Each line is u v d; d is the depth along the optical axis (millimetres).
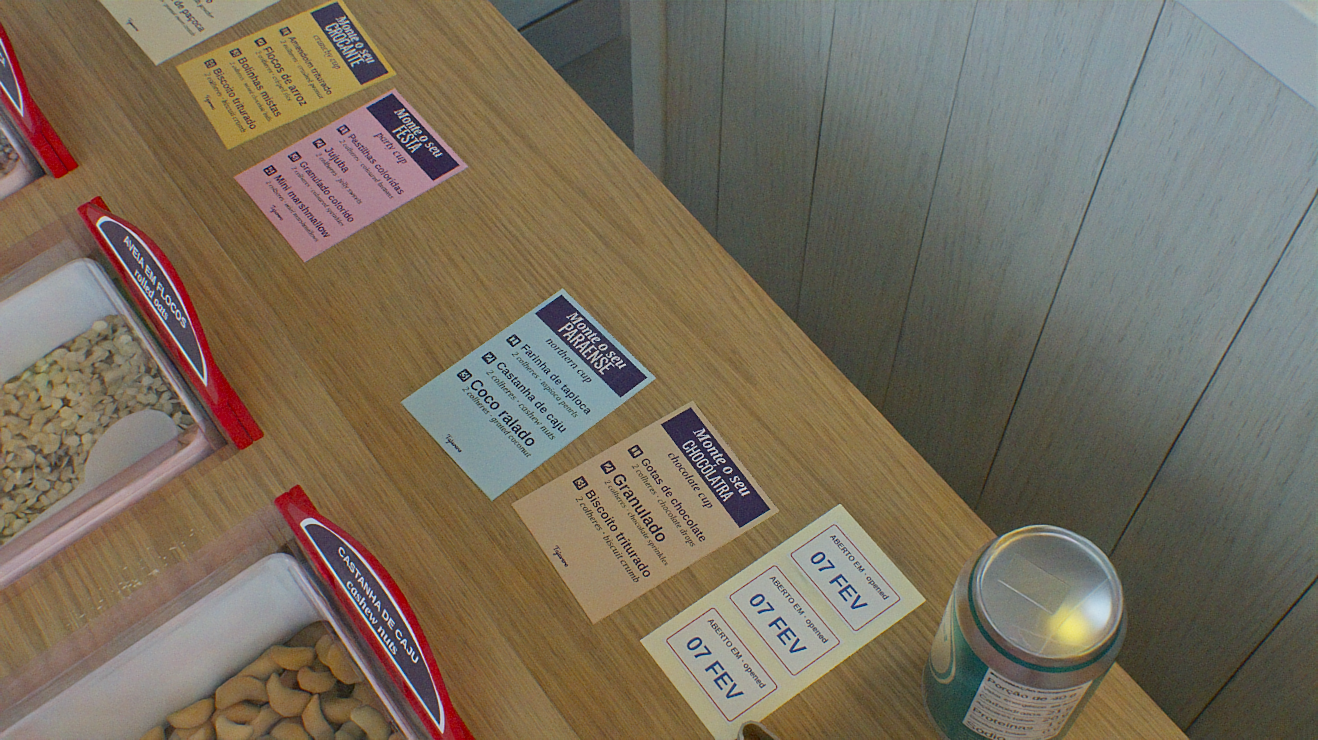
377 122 852
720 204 1256
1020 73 833
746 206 1216
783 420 749
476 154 841
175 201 743
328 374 764
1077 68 791
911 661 682
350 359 769
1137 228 819
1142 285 842
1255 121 706
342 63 876
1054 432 1002
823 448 741
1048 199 872
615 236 810
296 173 832
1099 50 770
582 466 734
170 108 859
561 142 845
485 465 735
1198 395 852
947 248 993
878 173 1017
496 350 770
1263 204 730
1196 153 750
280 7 901
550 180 831
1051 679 562
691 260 801
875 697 673
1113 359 902
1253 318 780
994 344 1007
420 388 758
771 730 665
